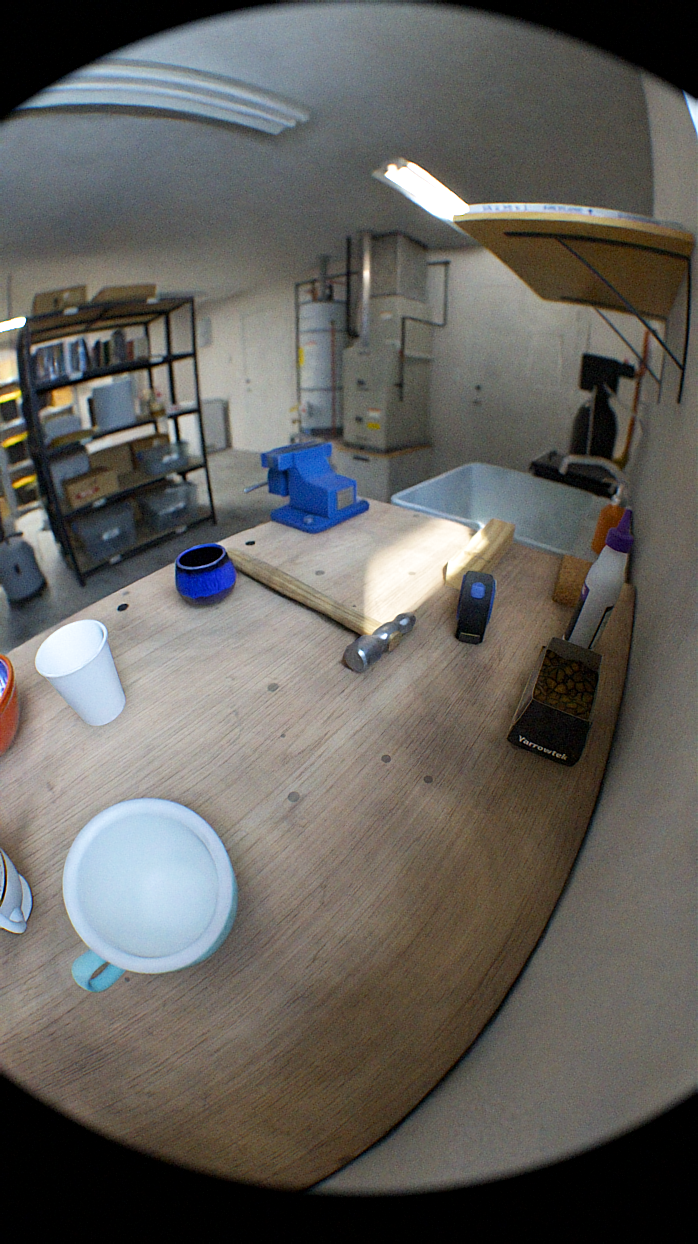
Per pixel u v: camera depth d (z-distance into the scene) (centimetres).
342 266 307.7
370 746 30.9
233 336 447.3
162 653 39.7
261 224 187.8
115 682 31.1
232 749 30.0
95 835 16.5
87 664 26.5
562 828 23.3
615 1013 5.3
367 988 14.7
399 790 27.3
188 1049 9.5
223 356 477.8
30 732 28.1
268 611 46.8
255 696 35.3
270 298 380.0
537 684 33.3
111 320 200.8
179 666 38.1
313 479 67.5
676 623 24.9
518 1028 9.5
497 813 25.1
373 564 56.7
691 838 9.3
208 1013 12.1
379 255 231.4
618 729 31.1
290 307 369.9
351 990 14.6
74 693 26.8
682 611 24.2
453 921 18.4
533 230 41.3
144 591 50.3
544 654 32.4
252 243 226.6
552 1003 9.3
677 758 14.7
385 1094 8.1
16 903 12.5
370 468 320.5
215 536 278.3
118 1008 10.6
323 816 25.4
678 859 9.3
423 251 241.1
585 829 22.9
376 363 270.1
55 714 30.6
